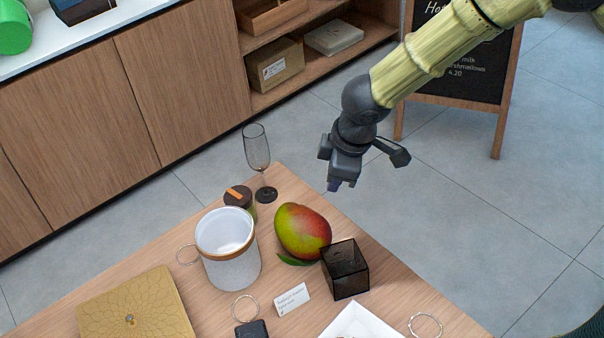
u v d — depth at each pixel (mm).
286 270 1132
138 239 2312
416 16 2219
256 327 1008
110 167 2335
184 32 2236
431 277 1949
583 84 2617
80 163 2234
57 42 1983
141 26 2104
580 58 2778
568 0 567
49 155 2130
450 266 1971
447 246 2039
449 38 648
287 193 1300
